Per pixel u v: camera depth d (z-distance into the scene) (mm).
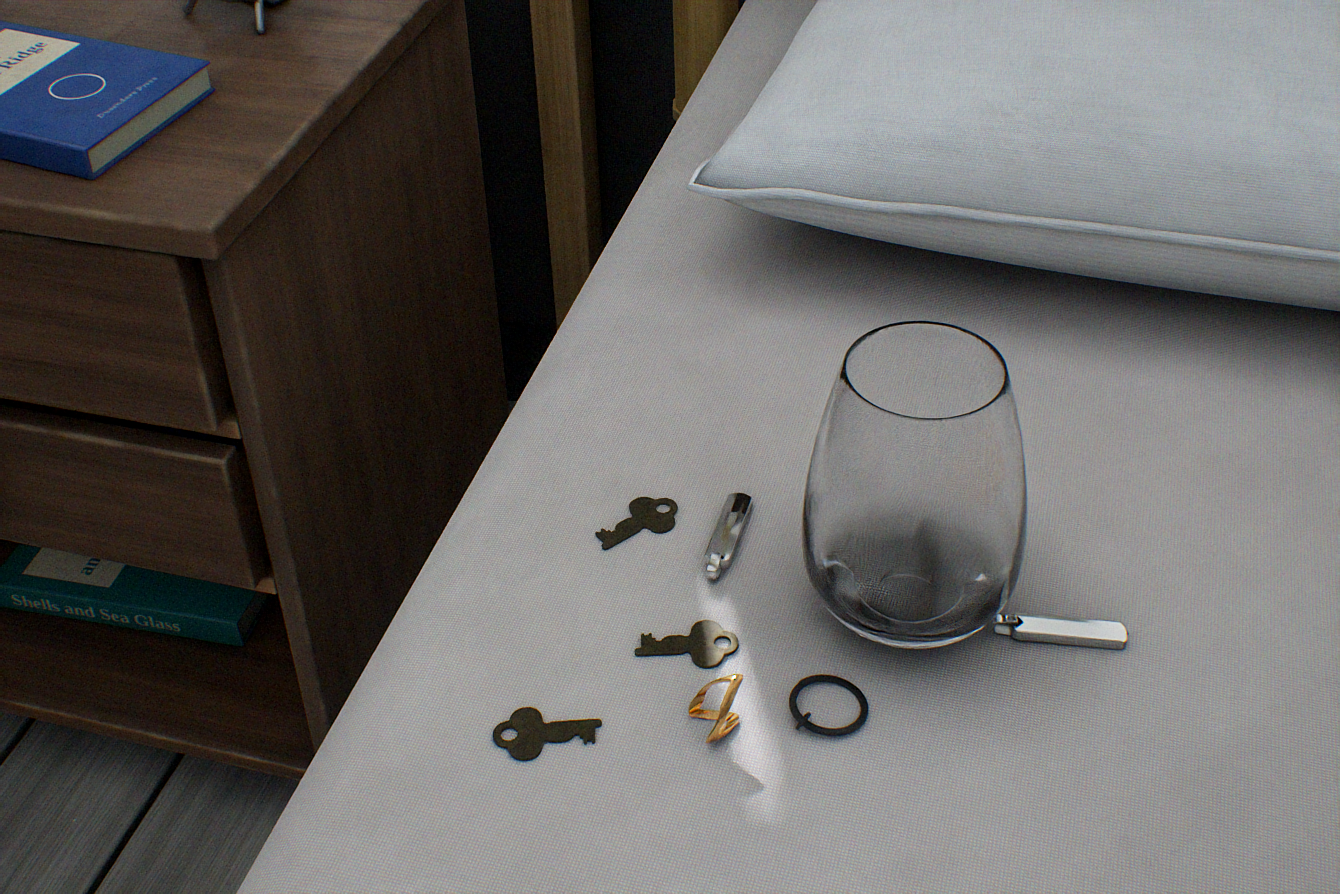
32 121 974
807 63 821
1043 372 770
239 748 1243
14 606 1370
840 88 792
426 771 599
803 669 630
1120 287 822
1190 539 676
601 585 672
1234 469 709
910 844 564
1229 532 678
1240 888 544
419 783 595
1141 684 615
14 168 972
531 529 701
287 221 1016
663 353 797
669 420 755
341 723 635
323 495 1120
